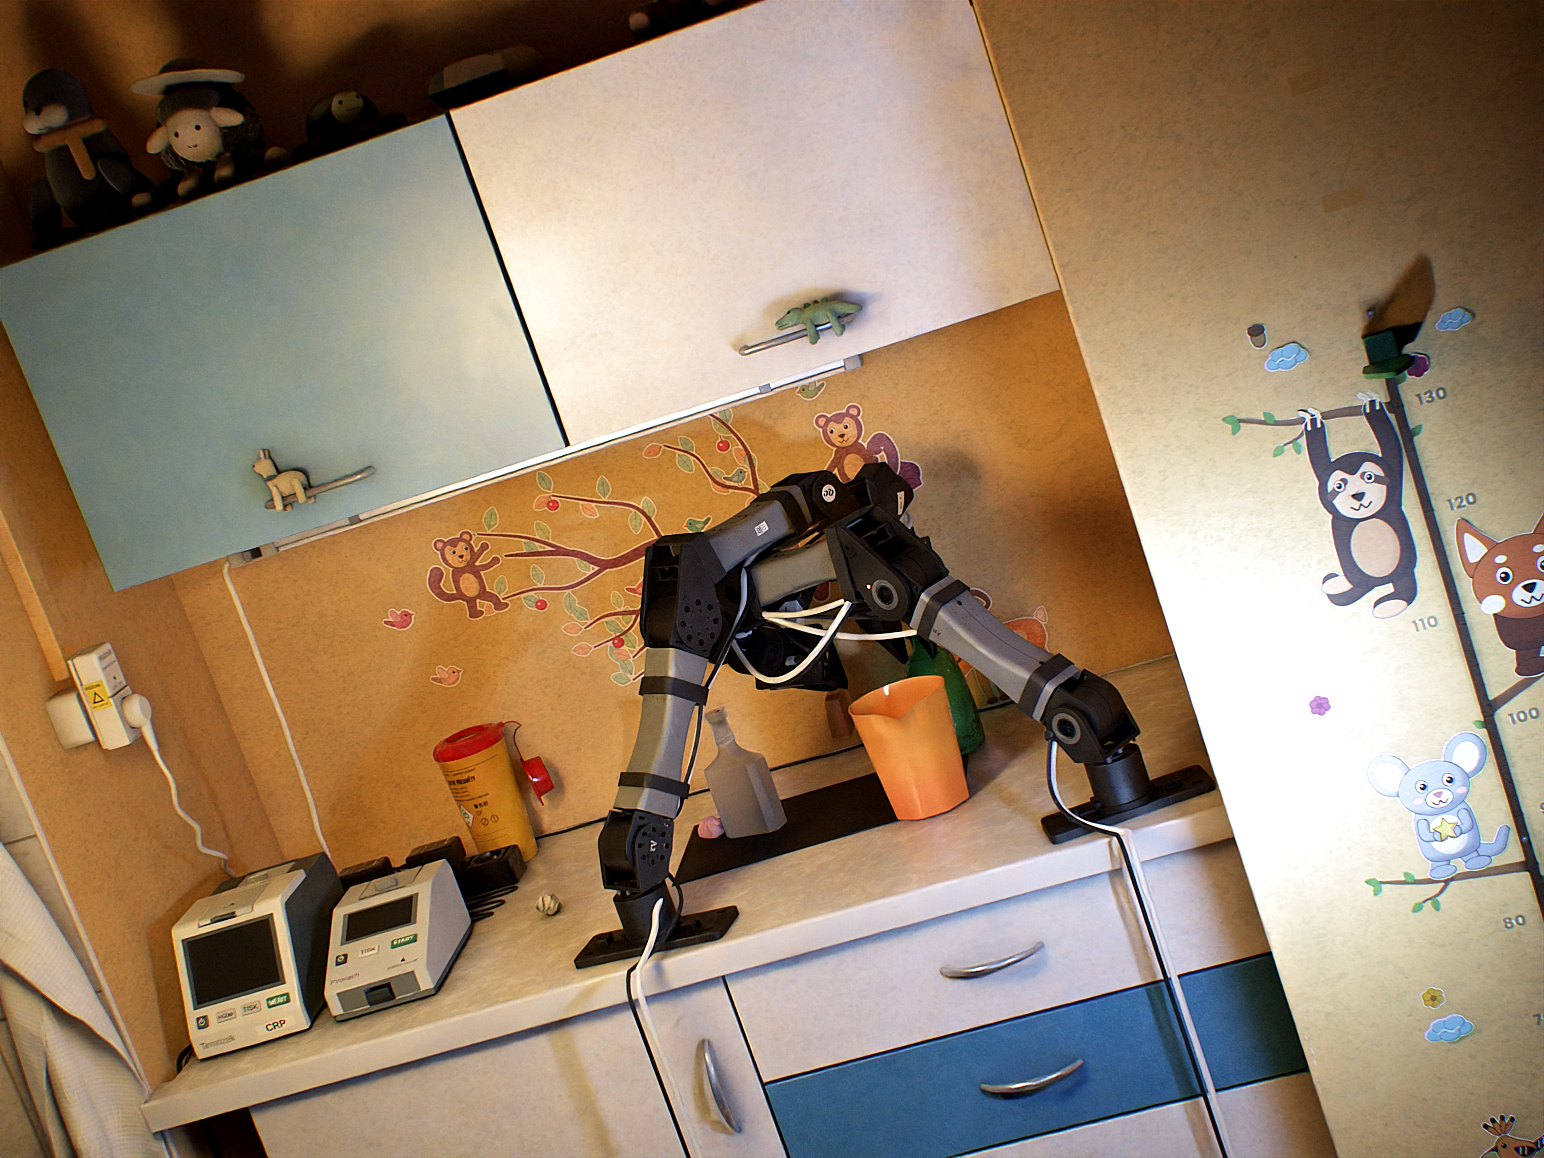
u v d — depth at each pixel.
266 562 3.464
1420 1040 2.408
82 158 3.055
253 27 3.275
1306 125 2.203
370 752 3.518
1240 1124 2.837
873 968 2.845
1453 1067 2.410
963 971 2.805
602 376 2.930
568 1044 2.918
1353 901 2.380
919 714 2.981
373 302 2.942
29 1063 2.966
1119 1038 2.829
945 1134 2.886
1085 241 2.253
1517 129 2.183
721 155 2.846
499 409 2.956
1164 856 2.767
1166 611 2.331
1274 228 2.229
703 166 2.852
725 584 3.064
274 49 3.279
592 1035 2.911
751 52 2.813
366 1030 2.970
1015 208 2.820
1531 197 2.196
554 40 3.230
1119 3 2.197
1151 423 2.288
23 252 3.346
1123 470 2.302
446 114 2.881
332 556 3.450
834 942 2.821
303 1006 3.034
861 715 2.997
